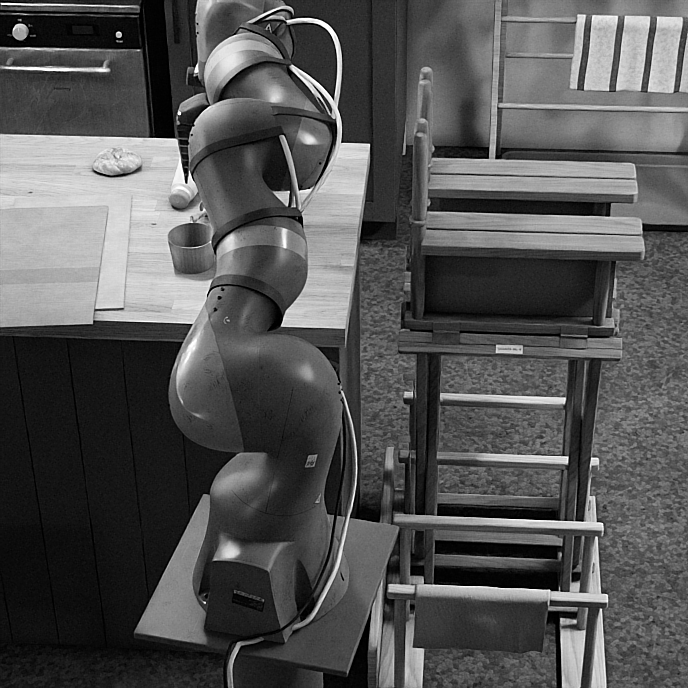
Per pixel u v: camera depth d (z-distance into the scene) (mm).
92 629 3623
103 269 3139
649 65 4720
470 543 3893
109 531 3457
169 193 3361
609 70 4734
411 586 3351
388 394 4346
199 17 2945
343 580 2668
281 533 2540
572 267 3248
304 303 3046
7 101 4730
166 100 4978
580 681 3525
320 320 3003
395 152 4699
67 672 3595
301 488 2507
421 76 3298
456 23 5127
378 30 4481
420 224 3173
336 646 2579
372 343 4525
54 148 3514
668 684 3539
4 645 3661
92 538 3474
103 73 4587
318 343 3005
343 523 2642
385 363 4453
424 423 3449
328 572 2625
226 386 2413
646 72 4733
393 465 3948
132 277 3123
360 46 4521
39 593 3574
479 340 3299
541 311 3303
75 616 3605
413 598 3345
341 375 3218
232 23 2920
